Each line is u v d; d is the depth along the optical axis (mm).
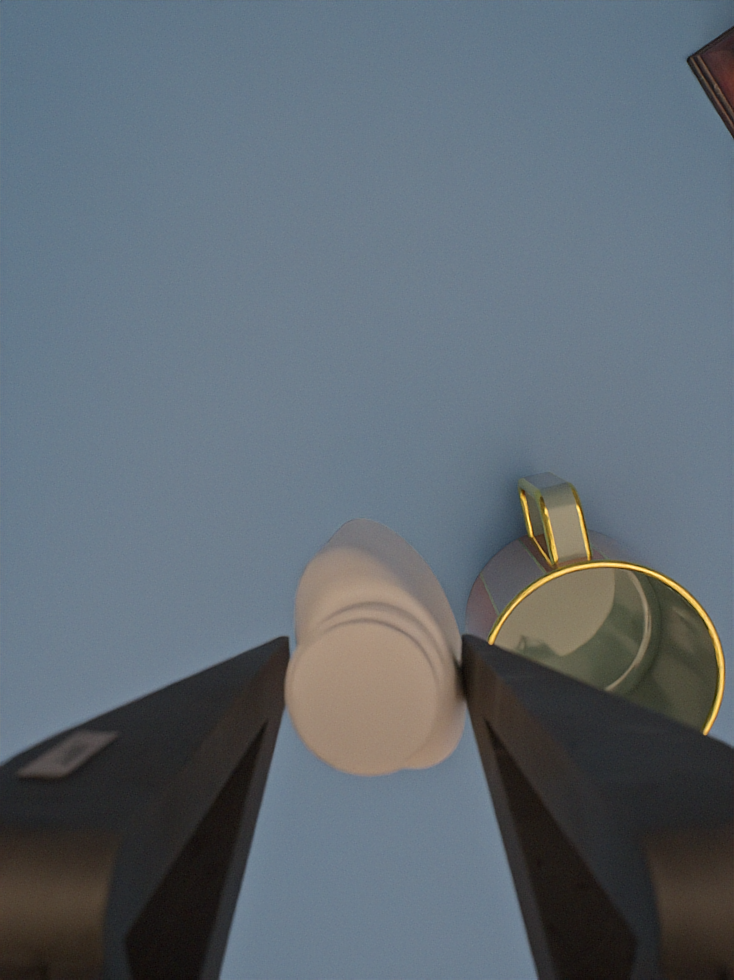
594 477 346
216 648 367
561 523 284
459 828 372
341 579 138
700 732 90
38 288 350
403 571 150
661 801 74
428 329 342
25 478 362
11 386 356
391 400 347
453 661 136
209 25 331
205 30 331
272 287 344
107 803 75
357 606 126
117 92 337
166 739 91
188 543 361
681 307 335
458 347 343
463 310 340
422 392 346
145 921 100
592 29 322
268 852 379
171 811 81
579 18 322
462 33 326
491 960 380
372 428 349
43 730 378
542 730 94
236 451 354
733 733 358
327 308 344
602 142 328
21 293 351
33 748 87
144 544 362
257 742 123
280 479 355
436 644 125
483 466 349
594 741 89
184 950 97
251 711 115
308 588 141
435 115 330
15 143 342
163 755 87
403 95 330
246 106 334
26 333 353
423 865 375
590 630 350
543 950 98
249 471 355
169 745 89
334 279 342
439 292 340
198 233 343
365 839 375
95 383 354
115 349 351
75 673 373
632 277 334
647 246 332
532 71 326
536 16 323
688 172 328
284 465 354
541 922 98
